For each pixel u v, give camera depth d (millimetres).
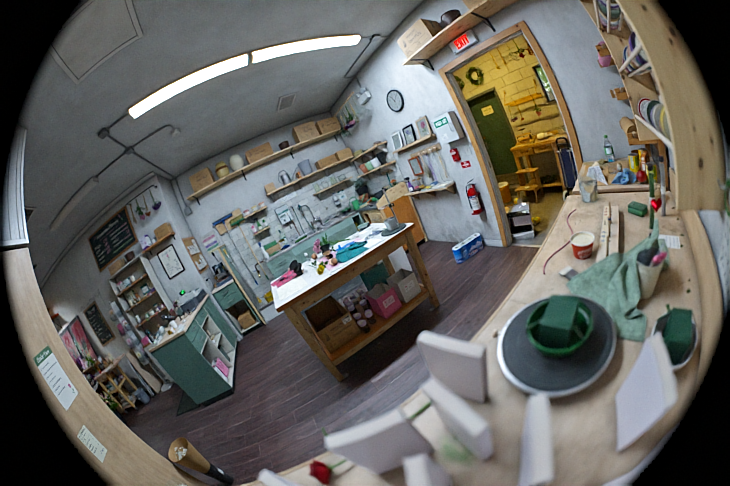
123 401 1242
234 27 1040
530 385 290
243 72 1698
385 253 1795
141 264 2215
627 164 773
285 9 1121
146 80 888
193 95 1528
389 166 3438
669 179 360
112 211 1940
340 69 2650
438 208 3146
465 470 213
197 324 1944
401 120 2850
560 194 2787
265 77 2013
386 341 1910
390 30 2009
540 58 1088
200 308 2256
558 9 666
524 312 471
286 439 1117
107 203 1769
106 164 1222
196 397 1527
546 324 322
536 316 404
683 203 108
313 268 1879
